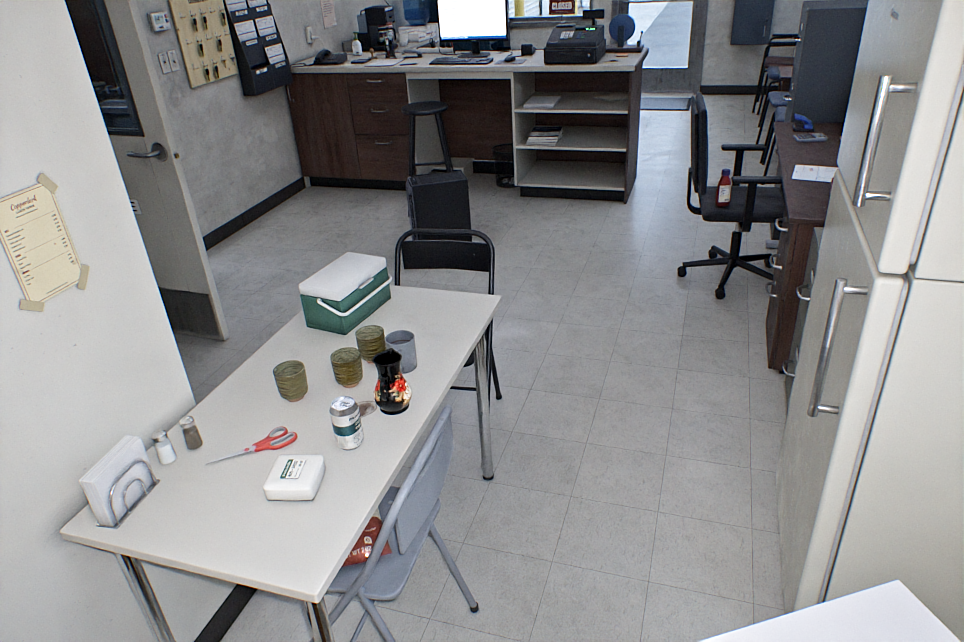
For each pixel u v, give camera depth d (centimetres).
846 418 150.4
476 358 232.3
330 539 139.4
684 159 584.0
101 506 142.9
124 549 141.1
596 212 490.0
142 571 158.4
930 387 141.2
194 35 438.1
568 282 397.2
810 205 279.6
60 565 149.4
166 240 339.7
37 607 145.0
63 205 141.1
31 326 137.1
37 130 134.0
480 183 561.4
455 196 430.3
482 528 238.1
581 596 211.7
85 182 145.5
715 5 742.8
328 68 517.1
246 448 164.3
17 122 130.0
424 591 216.8
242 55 477.1
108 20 288.4
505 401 301.1
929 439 146.8
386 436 167.0
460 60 495.5
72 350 146.7
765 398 291.9
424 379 187.3
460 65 489.9
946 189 122.7
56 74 136.6
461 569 223.4
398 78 505.3
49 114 136.1
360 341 190.8
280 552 137.2
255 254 460.9
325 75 521.9
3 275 130.5
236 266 445.5
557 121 547.1
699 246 429.3
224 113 474.8
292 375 176.1
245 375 194.5
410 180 432.0
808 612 117.0
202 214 464.4
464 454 272.3
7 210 129.7
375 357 170.7
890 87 120.9
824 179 305.1
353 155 547.9
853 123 172.6
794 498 200.0
